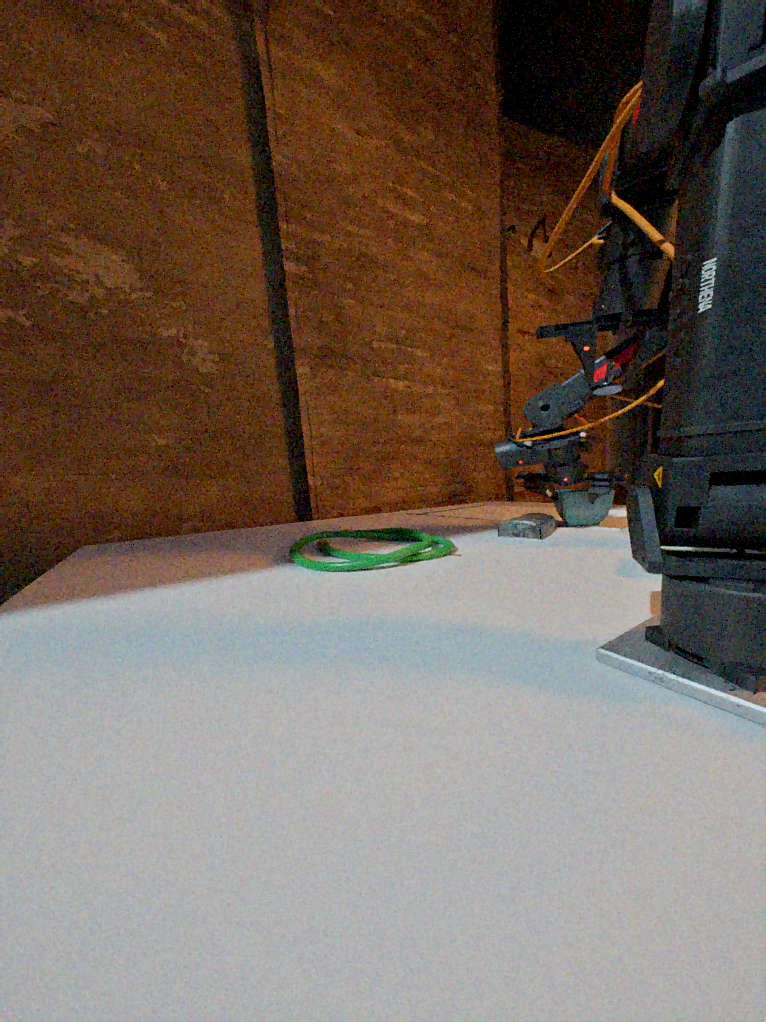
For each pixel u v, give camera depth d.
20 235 0.773
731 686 0.158
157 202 0.895
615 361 0.464
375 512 1.220
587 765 0.129
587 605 0.281
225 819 0.115
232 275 0.991
